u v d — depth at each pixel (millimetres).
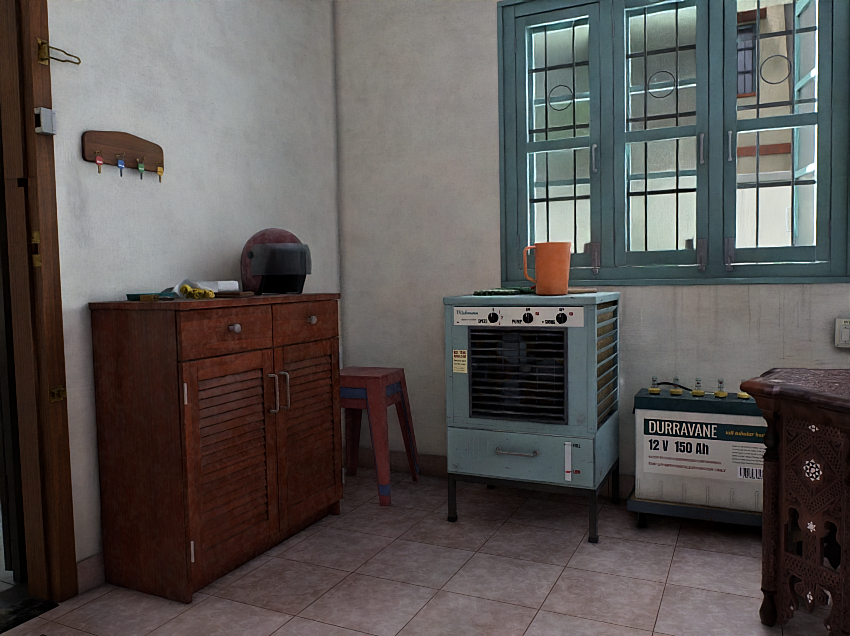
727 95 2561
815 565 1653
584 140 2804
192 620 1870
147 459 1996
